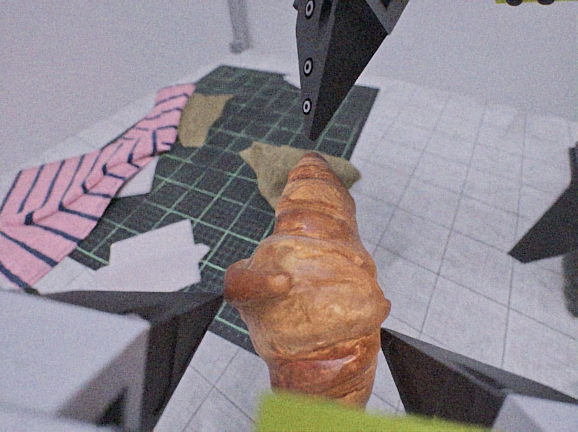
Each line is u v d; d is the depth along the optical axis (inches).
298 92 21.06
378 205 13.16
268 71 23.94
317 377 3.23
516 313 9.54
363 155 15.75
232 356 8.96
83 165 15.68
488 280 10.41
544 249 2.11
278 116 18.77
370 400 8.03
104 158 15.45
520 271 10.61
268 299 3.47
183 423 7.80
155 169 15.41
